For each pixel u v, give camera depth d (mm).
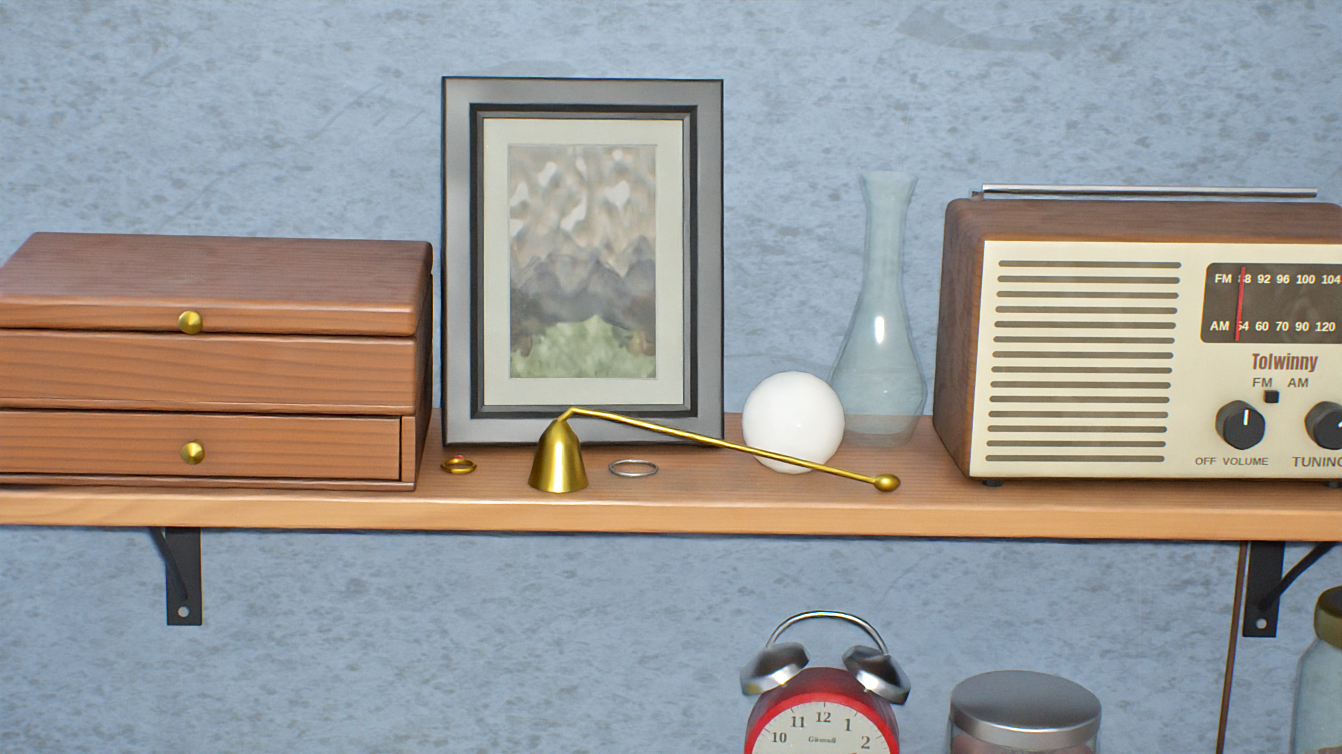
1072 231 1430
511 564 1630
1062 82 1562
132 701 1642
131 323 1391
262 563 1621
